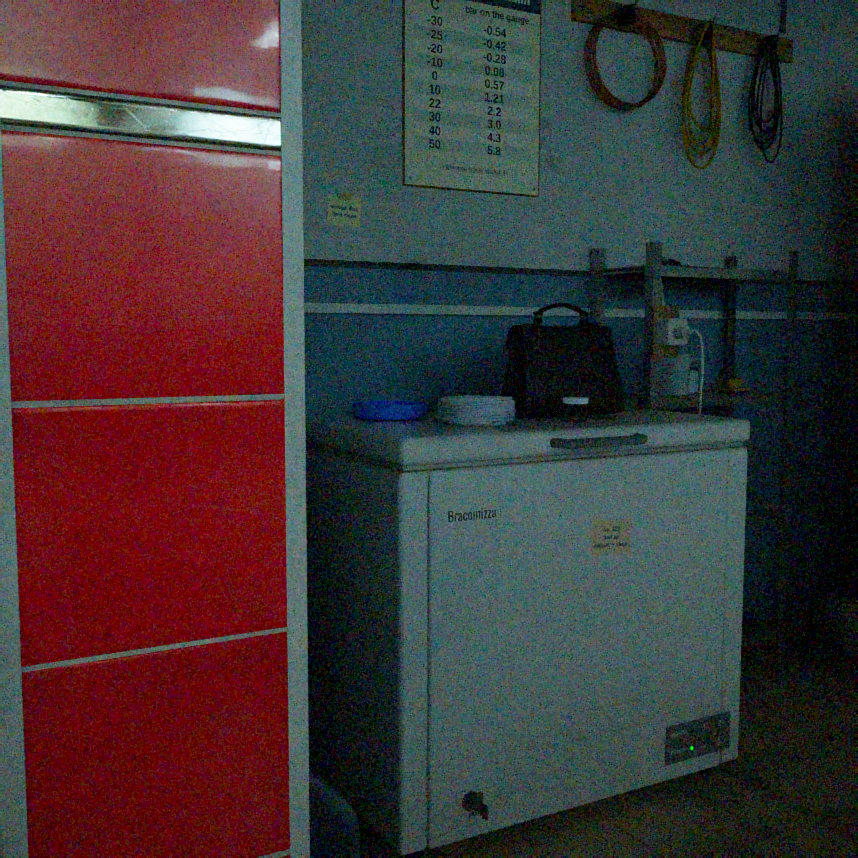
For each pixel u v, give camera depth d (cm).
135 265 77.0
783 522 295.6
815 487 341.6
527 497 198.7
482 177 264.9
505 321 273.0
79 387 75.7
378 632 195.0
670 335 260.4
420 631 188.9
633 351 296.5
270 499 84.1
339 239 246.7
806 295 331.5
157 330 78.3
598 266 283.0
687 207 302.3
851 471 350.3
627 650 215.3
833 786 229.7
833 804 220.9
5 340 72.7
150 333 78.0
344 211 246.6
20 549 74.6
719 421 223.2
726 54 305.0
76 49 73.6
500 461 196.2
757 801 222.2
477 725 197.2
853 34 332.1
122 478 77.9
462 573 192.5
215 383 80.9
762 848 201.8
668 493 217.4
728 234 311.6
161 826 81.8
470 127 261.8
